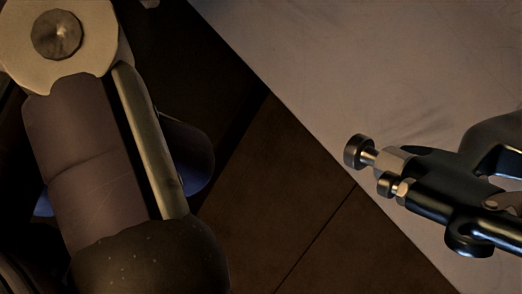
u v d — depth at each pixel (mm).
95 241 120
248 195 1828
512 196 352
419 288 1632
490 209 341
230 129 1711
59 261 185
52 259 184
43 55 120
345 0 641
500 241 339
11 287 114
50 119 121
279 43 693
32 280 117
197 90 1521
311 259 1778
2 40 121
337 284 1757
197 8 735
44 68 121
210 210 1917
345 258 1721
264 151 1759
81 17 121
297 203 1750
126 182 120
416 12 608
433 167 369
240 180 1828
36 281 117
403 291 1658
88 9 121
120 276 118
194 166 174
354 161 389
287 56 692
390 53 633
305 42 677
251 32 707
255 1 694
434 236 663
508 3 565
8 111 134
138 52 1302
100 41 121
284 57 695
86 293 120
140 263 118
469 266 652
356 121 672
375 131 664
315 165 1688
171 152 169
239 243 1895
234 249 1911
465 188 356
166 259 118
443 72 611
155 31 1288
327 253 1746
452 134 624
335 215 1700
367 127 668
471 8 582
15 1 121
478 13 580
